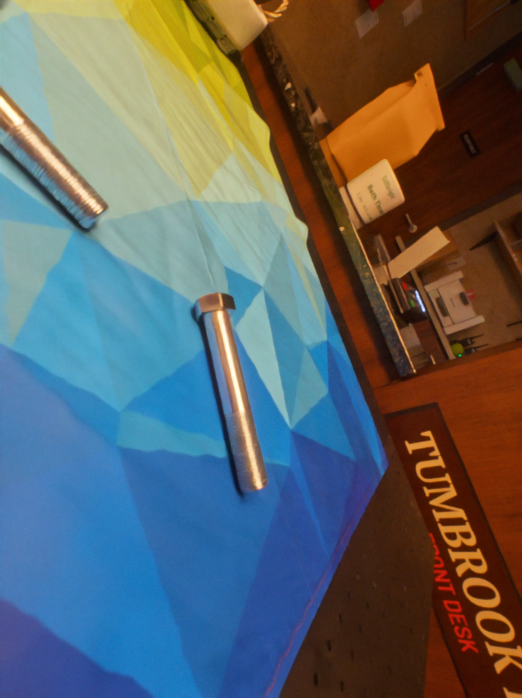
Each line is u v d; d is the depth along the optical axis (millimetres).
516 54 2129
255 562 185
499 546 495
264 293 331
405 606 330
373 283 576
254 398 246
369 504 352
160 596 135
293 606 197
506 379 486
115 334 165
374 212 727
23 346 128
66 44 220
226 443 202
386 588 310
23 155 146
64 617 108
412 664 296
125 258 191
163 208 241
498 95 2187
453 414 526
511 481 485
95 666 109
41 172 150
